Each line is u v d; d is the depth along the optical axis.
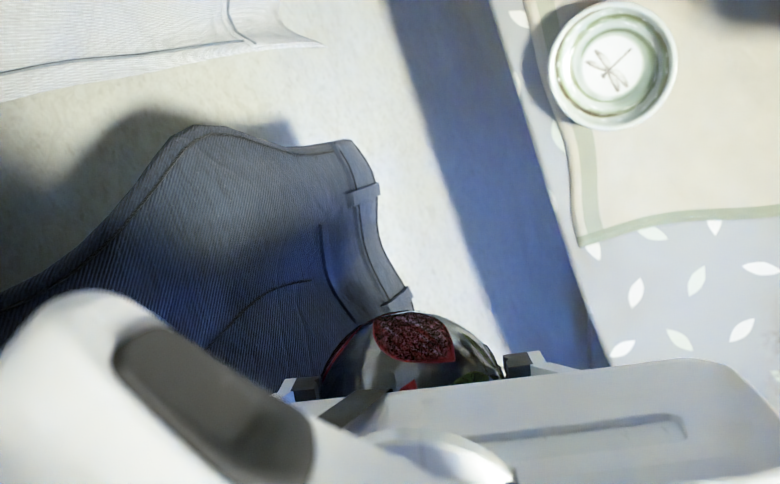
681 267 0.525
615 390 0.180
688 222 0.513
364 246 0.398
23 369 0.078
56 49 0.239
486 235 0.850
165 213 0.262
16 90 0.226
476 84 0.958
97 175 0.344
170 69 0.410
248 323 0.297
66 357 0.076
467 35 0.974
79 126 0.341
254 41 0.345
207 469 0.073
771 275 0.498
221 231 0.288
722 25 0.460
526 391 0.188
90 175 0.340
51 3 0.229
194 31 0.320
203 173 0.286
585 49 0.496
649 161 0.511
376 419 0.183
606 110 0.501
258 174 0.320
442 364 0.234
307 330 0.327
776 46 0.450
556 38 0.489
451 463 0.140
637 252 0.537
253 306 0.304
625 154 0.517
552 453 0.156
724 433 0.148
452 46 0.902
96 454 0.074
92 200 0.338
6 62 0.220
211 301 0.281
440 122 0.797
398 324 0.248
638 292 0.547
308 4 0.581
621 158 0.519
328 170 0.376
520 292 0.920
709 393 0.169
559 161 0.541
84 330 0.081
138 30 0.280
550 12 0.507
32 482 0.076
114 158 0.357
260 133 0.478
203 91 0.433
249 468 0.075
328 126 0.564
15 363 0.078
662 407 0.166
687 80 0.481
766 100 0.463
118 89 0.369
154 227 0.257
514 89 1.143
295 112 0.524
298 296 0.337
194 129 0.299
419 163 0.715
